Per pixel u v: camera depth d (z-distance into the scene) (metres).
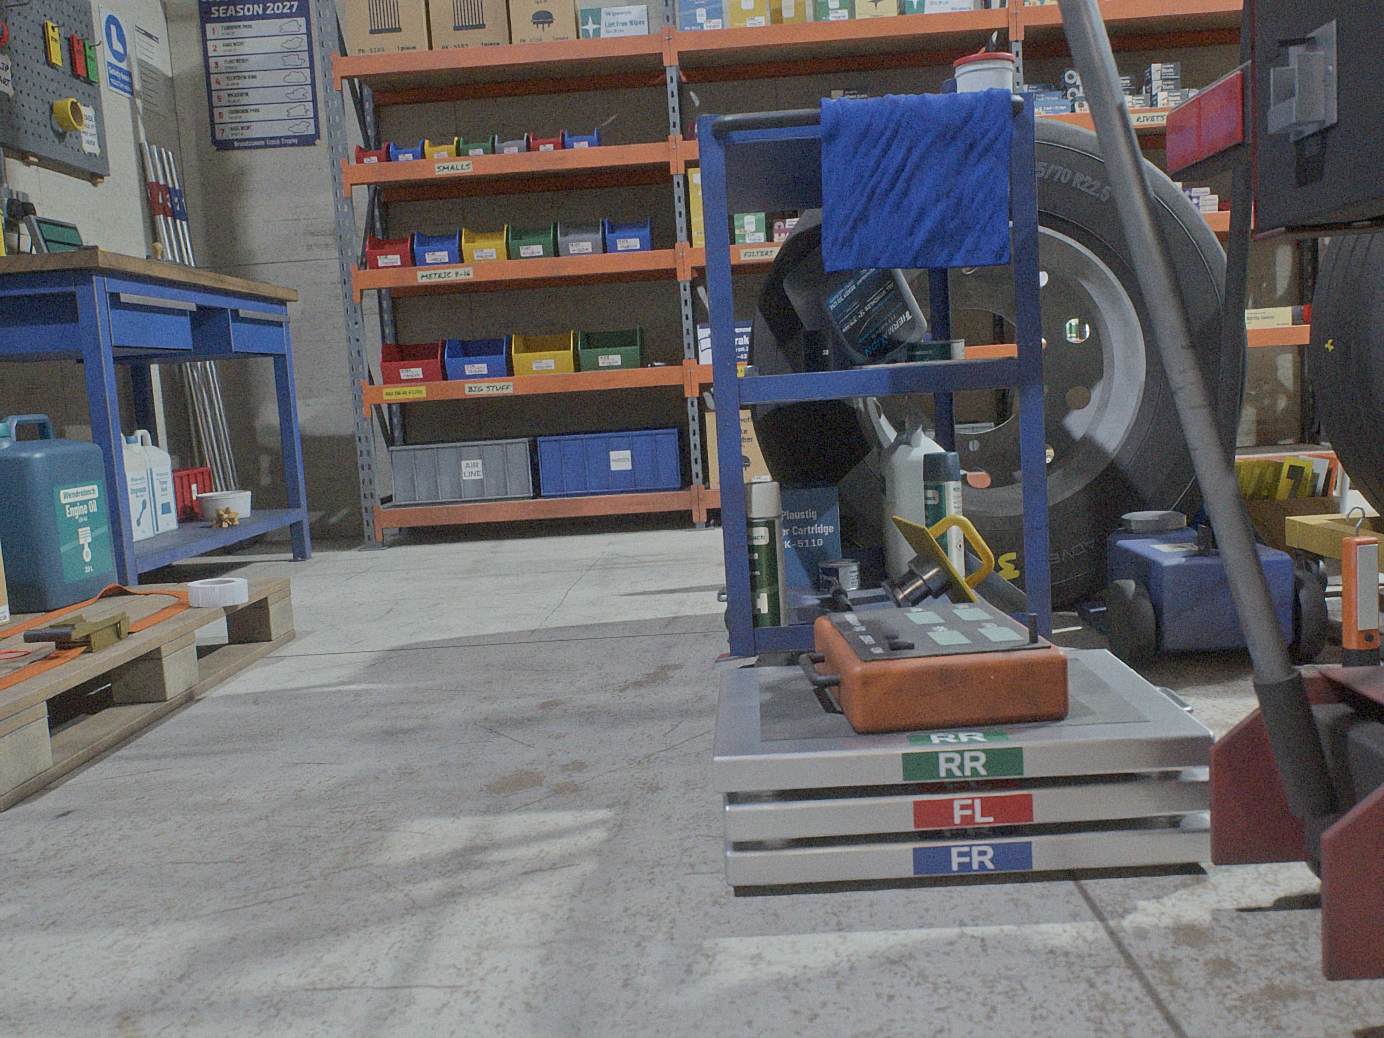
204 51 4.920
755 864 1.314
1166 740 1.279
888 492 2.380
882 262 1.728
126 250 4.478
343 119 4.467
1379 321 2.281
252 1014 1.137
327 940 1.283
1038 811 1.298
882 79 4.865
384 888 1.410
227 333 3.886
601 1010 1.103
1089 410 2.849
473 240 4.715
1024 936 1.192
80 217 4.171
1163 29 4.708
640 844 1.494
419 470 4.632
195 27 4.915
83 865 1.544
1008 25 4.350
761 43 4.379
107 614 2.548
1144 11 4.332
